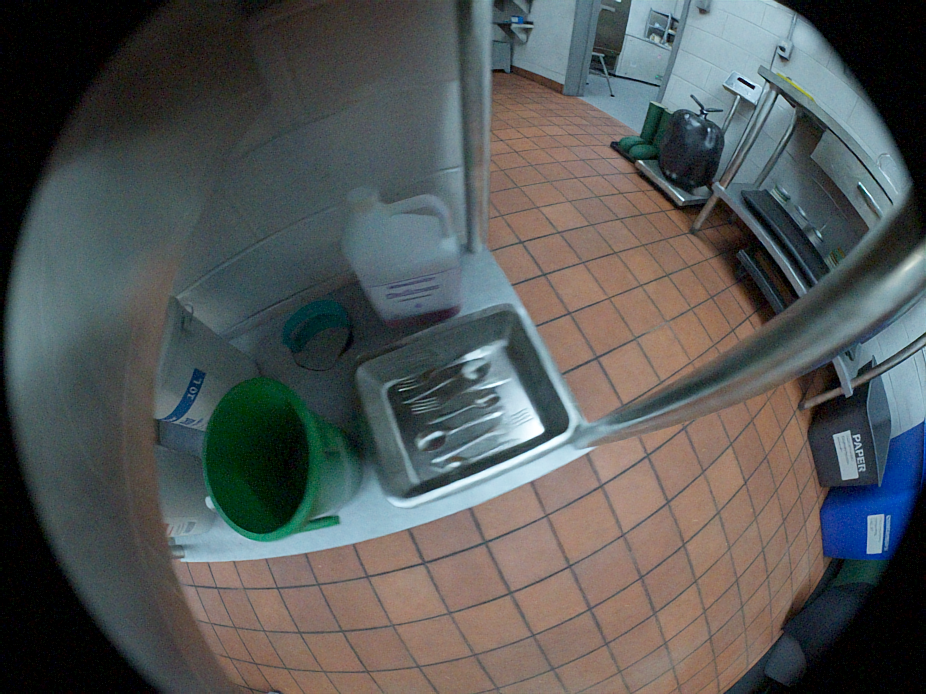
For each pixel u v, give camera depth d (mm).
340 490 364
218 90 87
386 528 428
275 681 296
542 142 1301
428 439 490
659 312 832
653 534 555
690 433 664
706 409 169
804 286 544
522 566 549
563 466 652
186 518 310
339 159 410
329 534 417
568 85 1698
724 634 332
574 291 864
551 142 1306
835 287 54
